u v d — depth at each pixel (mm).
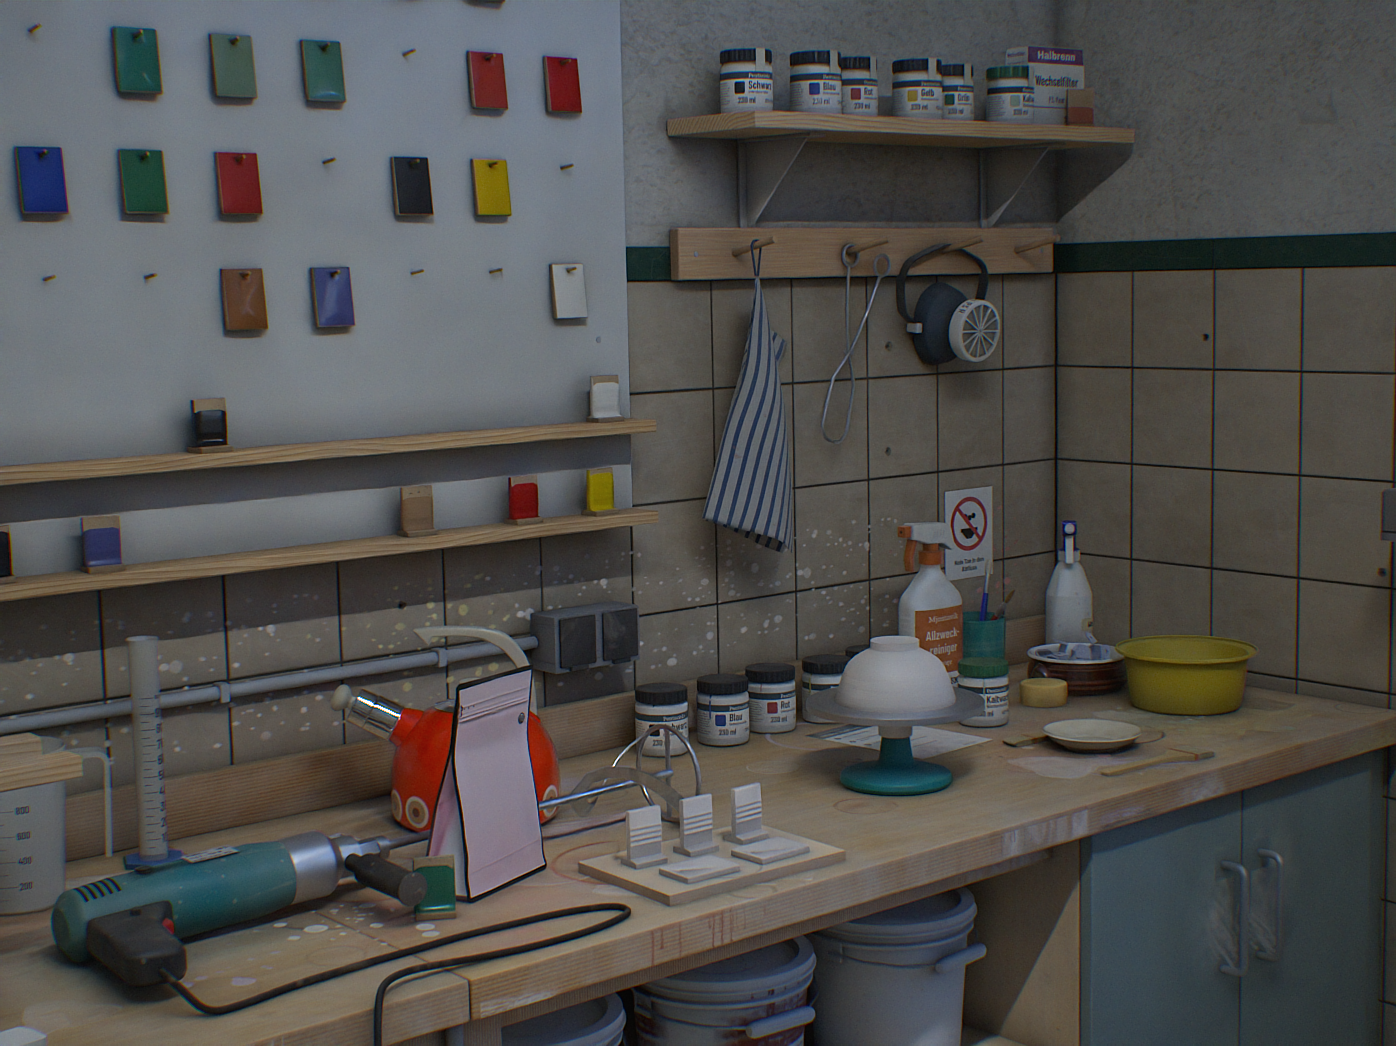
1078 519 3293
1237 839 2641
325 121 2364
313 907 2060
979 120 3135
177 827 2326
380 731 2346
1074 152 3230
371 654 2501
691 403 2803
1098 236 3209
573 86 2575
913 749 2689
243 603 2382
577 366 2629
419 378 2475
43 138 2149
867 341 3018
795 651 2970
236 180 2285
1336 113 2870
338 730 2479
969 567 3199
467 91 2487
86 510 2212
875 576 3066
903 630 2929
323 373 2388
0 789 1760
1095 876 2453
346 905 2065
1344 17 2846
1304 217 2925
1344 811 2802
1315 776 2748
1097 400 3241
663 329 2761
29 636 2217
